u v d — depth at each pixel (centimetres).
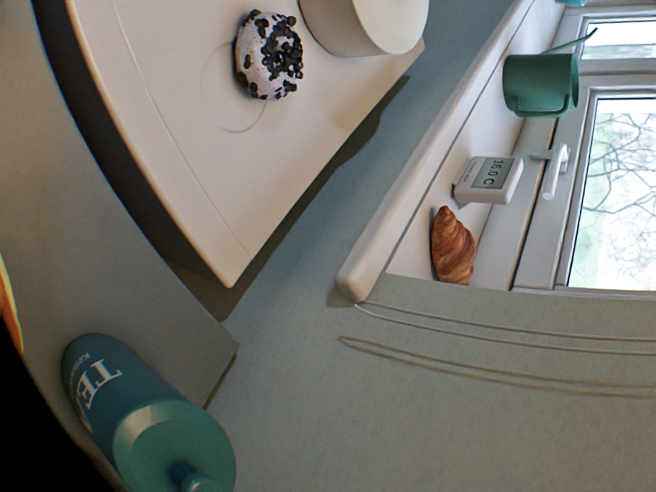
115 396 11.3
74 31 18.6
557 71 69.6
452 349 30.1
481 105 62.9
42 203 14.2
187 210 28.3
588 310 31.1
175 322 23.6
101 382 11.7
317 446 23.2
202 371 24.8
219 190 31.8
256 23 33.4
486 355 29.2
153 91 25.7
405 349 30.5
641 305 30.4
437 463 22.1
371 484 20.7
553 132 81.6
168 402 13.5
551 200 65.9
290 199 40.4
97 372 12.3
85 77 21.0
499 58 71.4
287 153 40.4
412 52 65.5
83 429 9.9
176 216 27.2
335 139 47.9
